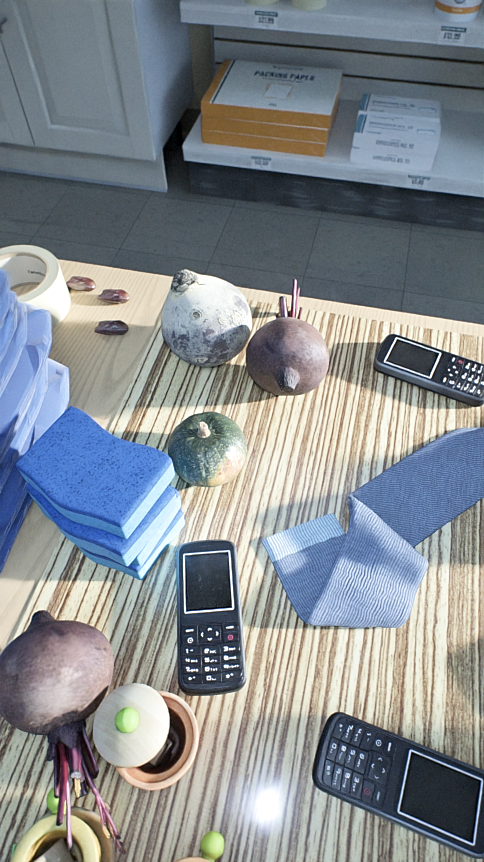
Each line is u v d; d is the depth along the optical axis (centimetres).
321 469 54.2
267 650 44.9
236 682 42.2
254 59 197.4
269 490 53.0
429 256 182.4
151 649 45.0
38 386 53.4
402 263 180.6
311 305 67.2
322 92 176.8
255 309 66.7
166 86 186.3
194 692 41.9
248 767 40.3
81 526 42.4
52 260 65.1
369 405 58.5
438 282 175.3
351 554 48.0
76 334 65.0
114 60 166.1
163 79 182.9
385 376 60.7
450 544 49.7
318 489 53.0
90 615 46.6
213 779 40.0
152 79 174.6
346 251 184.3
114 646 45.2
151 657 44.7
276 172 189.2
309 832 38.1
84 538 42.0
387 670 43.9
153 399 59.3
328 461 54.7
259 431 56.8
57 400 55.2
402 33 151.6
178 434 51.2
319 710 42.4
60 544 50.2
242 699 42.9
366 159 176.2
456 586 47.6
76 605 47.1
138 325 65.7
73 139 189.1
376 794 38.0
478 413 57.7
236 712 42.4
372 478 53.6
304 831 38.2
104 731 36.8
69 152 200.9
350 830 38.2
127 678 43.8
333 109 174.7
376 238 187.9
